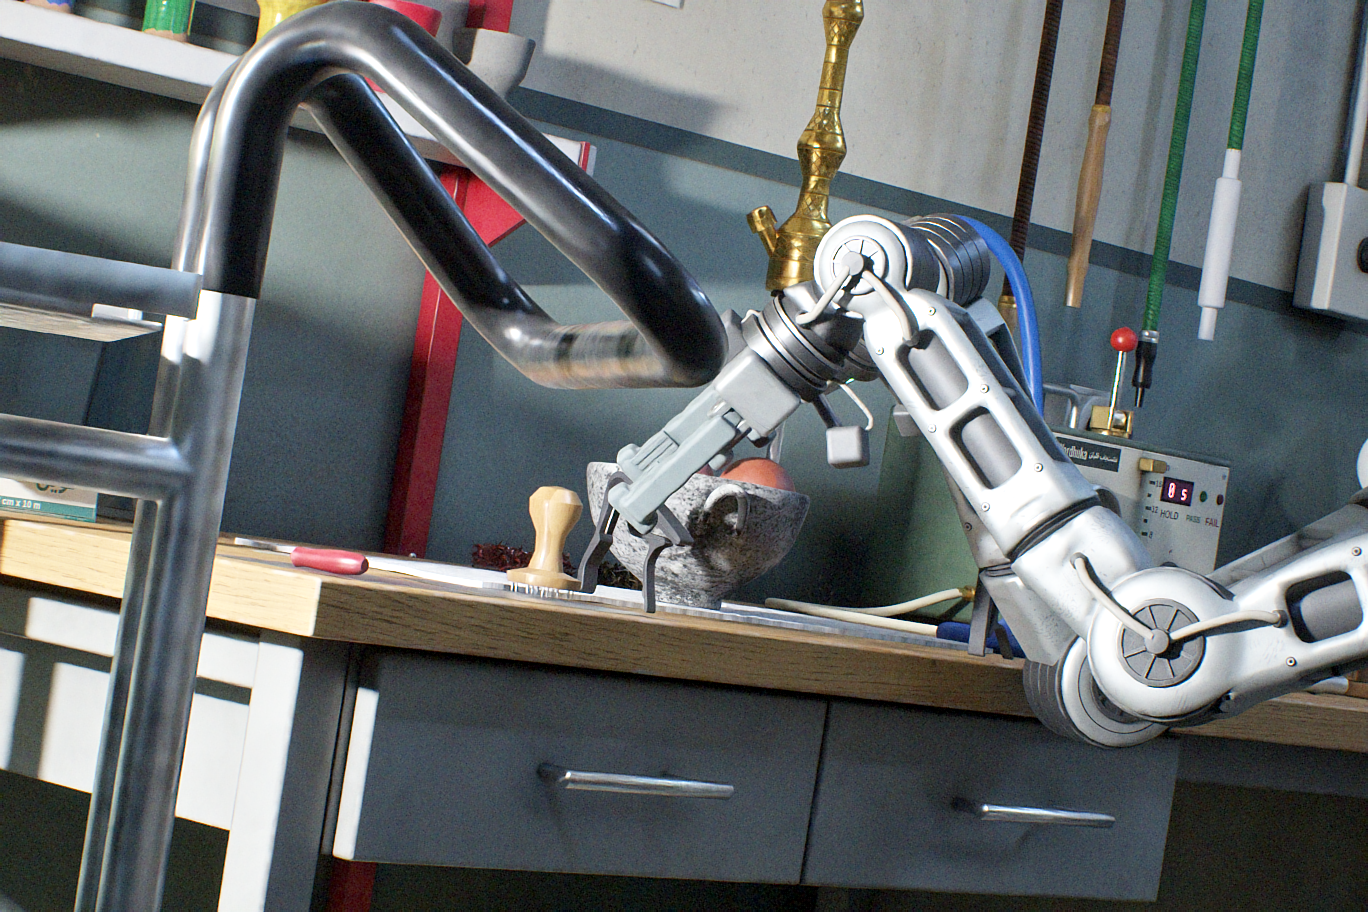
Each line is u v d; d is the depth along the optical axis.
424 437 3.164
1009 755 2.687
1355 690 3.398
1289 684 2.275
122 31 2.733
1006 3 3.694
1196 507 3.584
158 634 1.493
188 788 2.337
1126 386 3.898
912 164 3.617
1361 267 4.094
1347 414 4.199
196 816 2.328
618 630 2.354
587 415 3.335
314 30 1.480
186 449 1.494
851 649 2.517
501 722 2.318
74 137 2.899
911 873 2.621
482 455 3.248
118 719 1.603
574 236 1.417
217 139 1.499
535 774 2.344
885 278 2.374
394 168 1.688
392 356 3.161
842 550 3.602
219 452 1.497
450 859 2.299
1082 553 2.314
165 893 3.043
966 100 3.665
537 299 3.276
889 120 3.586
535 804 2.347
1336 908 3.212
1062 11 3.759
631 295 1.411
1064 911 3.407
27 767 2.449
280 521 3.091
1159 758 2.819
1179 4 3.897
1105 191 3.839
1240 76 3.881
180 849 3.049
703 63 3.394
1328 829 3.227
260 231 1.498
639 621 2.368
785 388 2.398
